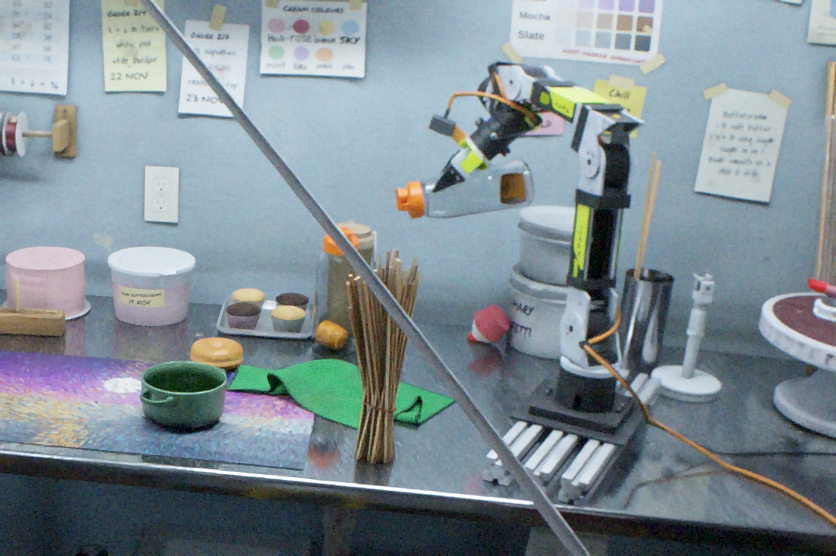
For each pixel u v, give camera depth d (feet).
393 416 6.209
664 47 7.362
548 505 1.109
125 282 7.921
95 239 8.697
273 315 7.854
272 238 8.451
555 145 7.787
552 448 6.238
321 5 7.675
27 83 8.253
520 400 7.062
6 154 8.533
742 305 7.996
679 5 7.225
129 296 7.952
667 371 7.304
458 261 8.268
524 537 9.098
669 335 8.197
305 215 8.333
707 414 6.950
